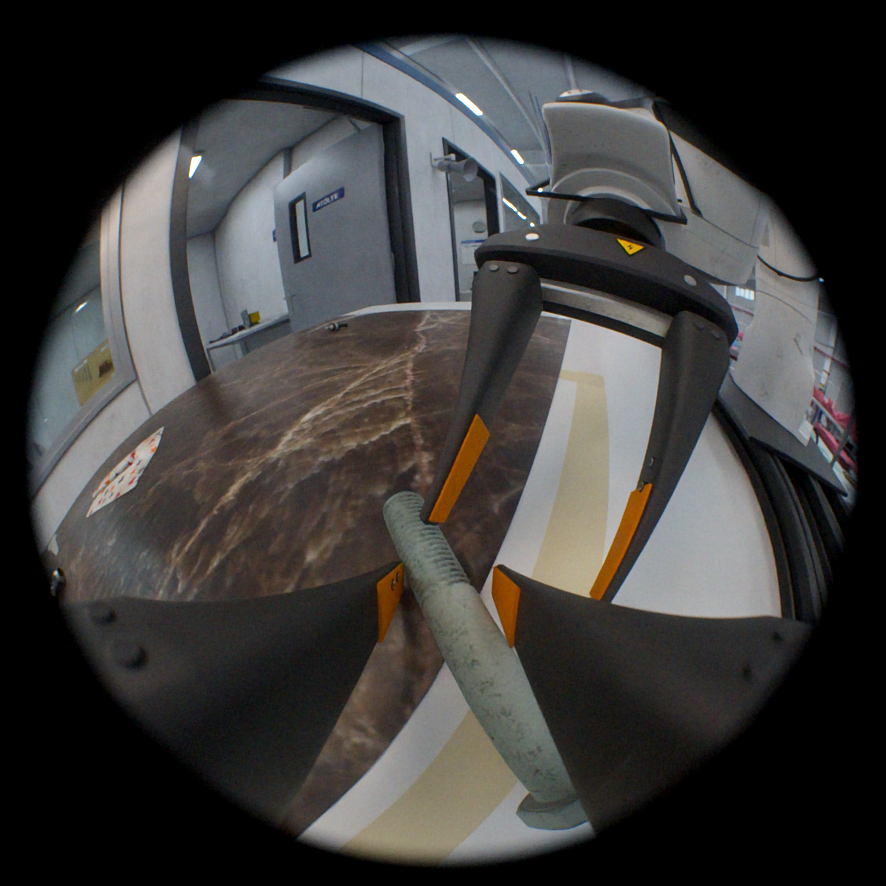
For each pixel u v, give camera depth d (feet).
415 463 0.536
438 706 0.201
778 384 0.331
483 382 0.272
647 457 0.231
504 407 0.693
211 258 7.150
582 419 0.634
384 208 3.194
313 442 0.628
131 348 0.907
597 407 0.681
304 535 0.402
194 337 1.478
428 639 0.269
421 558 0.293
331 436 0.642
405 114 1.795
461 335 1.355
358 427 0.665
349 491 0.484
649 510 0.184
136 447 0.792
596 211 0.231
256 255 5.950
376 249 3.700
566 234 0.258
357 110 1.259
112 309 0.535
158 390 1.302
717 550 0.273
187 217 3.463
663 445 0.193
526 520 0.410
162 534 0.371
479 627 0.219
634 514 0.200
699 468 0.441
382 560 0.365
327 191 3.140
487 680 0.173
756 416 0.401
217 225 6.023
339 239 3.809
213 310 8.706
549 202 0.323
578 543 0.361
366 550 0.379
